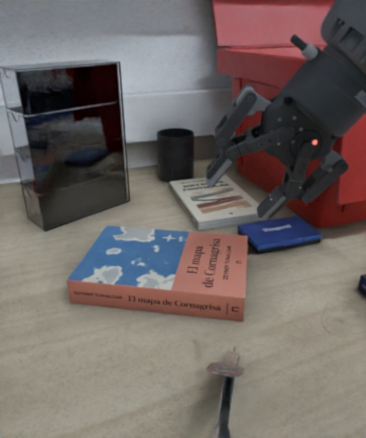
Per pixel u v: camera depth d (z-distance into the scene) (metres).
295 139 0.386
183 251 0.518
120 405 0.349
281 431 0.326
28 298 0.486
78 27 0.772
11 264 0.555
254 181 0.817
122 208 0.722
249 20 0.825
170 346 0.412
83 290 0.464
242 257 0.504
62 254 0.578
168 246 0.529
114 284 0.454
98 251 0.519
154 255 0.509
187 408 0.346
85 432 0.326
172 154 0.806
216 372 0.257
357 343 0.415
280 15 0.848
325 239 0.615
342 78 0.330
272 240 0.581
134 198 0.764
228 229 0.646
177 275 0.469
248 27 0.824
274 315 0.455
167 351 0.406
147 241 0.542
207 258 0.502
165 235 0.556
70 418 0.337
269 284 0.509
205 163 0.953
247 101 0.363
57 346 0.413
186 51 0.865
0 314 0.459
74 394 0.359
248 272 0.534
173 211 0.710
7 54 0.749
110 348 0.410
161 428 0.329
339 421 0.334
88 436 0.323
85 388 0.365
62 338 0.423
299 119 0.374
